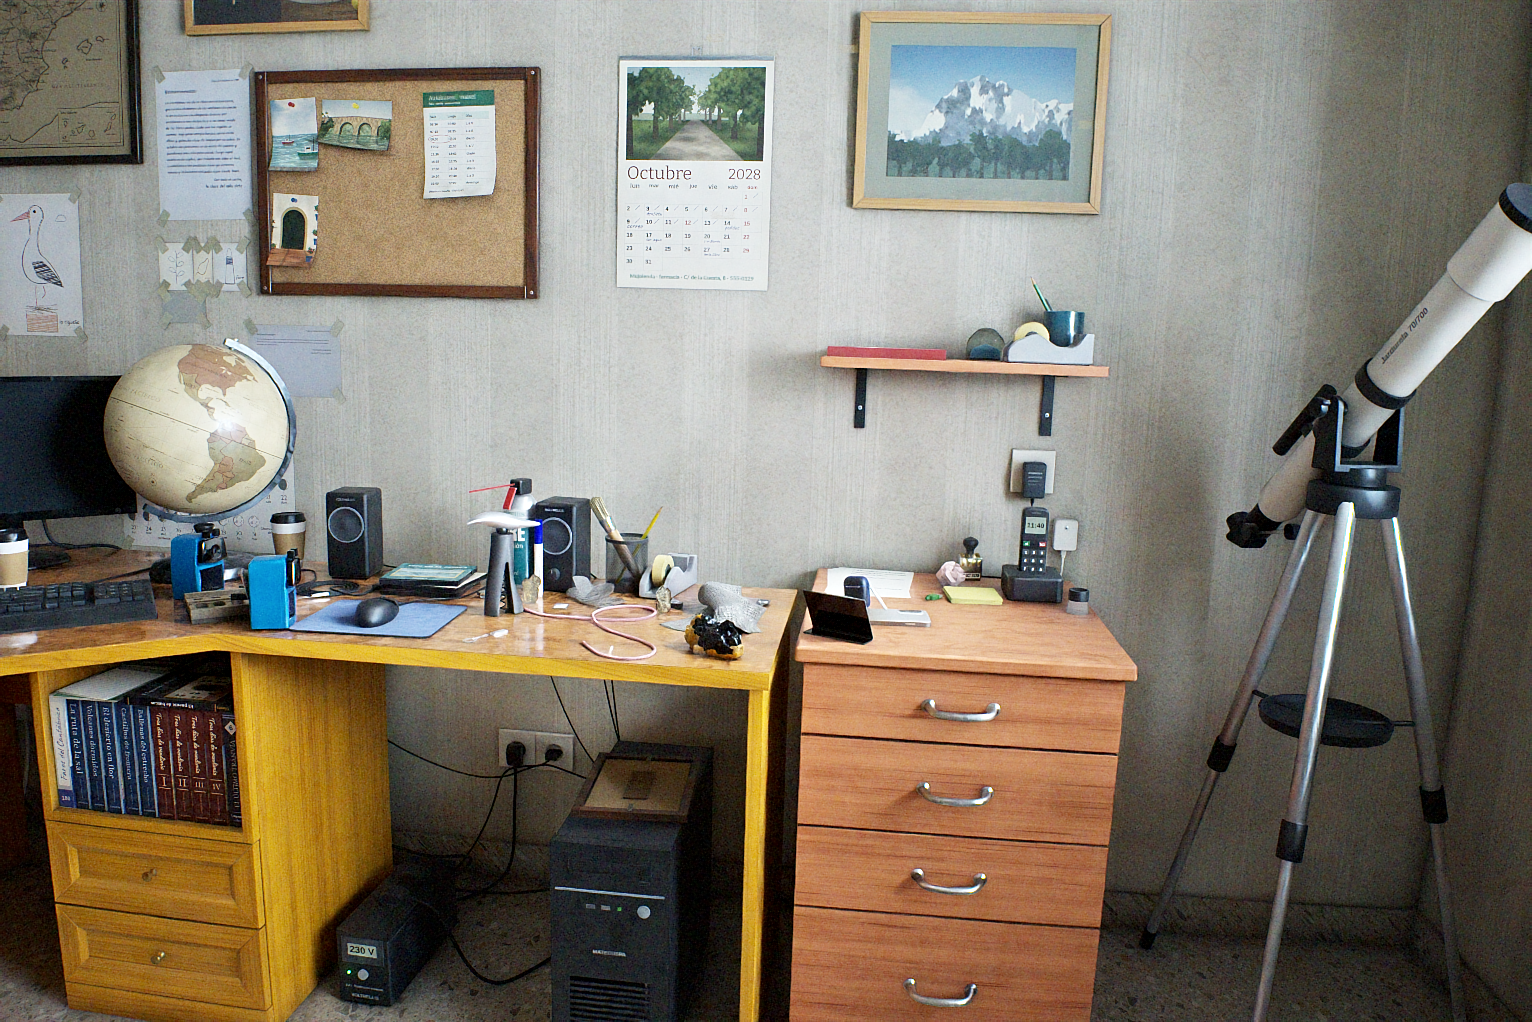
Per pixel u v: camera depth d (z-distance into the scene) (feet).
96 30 6.876
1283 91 6.159
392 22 6.689
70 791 5.576
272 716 5.583
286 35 6.779
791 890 7.281
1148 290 6.430
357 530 6.343
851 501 6.845
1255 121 6.204
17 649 4.798
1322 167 6.201
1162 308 6.438
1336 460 5.201
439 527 7.194
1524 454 5.951
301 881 5.934
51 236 7.186
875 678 5.122
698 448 6.904
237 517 7.353
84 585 5.718
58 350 7.316
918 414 6.709
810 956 5.395
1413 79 6.062
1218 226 6.324
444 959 6.474
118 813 5.562
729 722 7.178
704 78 6.517
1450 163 6.111
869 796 5.221
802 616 7.003
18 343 7.345
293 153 6.849
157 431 5.772
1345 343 6.345
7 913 6.676
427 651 5.075
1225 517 6.592
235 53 6.836
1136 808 6.953
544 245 6.808
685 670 4.941
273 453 6.242
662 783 5.930
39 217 7.174
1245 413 6.479
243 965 5.567
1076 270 6.461
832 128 6.491
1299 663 6.681
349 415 7.141
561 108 6.657
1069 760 5.077
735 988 6.299
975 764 5.134
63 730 5.519
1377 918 6.846
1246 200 6.282
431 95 6.697
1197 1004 6.221
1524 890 5.694
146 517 7.436
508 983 6.260
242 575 5.280
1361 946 6.850
